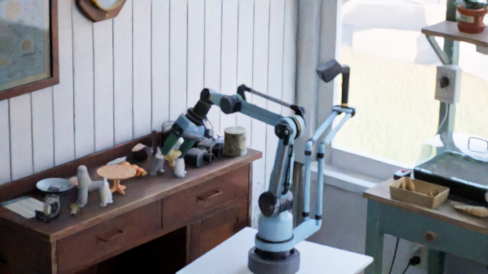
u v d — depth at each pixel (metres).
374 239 4.752
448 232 4.556
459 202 4.643
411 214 4.632
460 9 4.680
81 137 4.611
